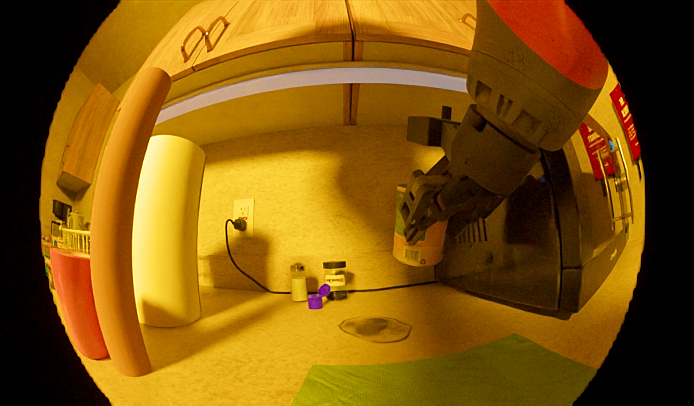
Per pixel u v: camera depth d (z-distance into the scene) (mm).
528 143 97
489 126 108
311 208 555
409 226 191
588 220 96
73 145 348
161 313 170
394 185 568
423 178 157
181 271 214
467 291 333
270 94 434
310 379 124
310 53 327
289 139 601
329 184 569
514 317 163
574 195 103
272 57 323
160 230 196
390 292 437
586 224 95
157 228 193
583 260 88
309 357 164
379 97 476
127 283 86
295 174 576
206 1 412
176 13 536
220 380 103
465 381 91
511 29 51
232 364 132
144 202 187
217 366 122
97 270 62
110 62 487
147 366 73
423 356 146
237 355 151
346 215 551
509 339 123
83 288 50
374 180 571
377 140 598
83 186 573
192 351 135
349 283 495
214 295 395
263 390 103
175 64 292
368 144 595
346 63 352
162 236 197
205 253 528
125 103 89
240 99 430
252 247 533
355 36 297
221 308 304
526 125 82
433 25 310
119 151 87
